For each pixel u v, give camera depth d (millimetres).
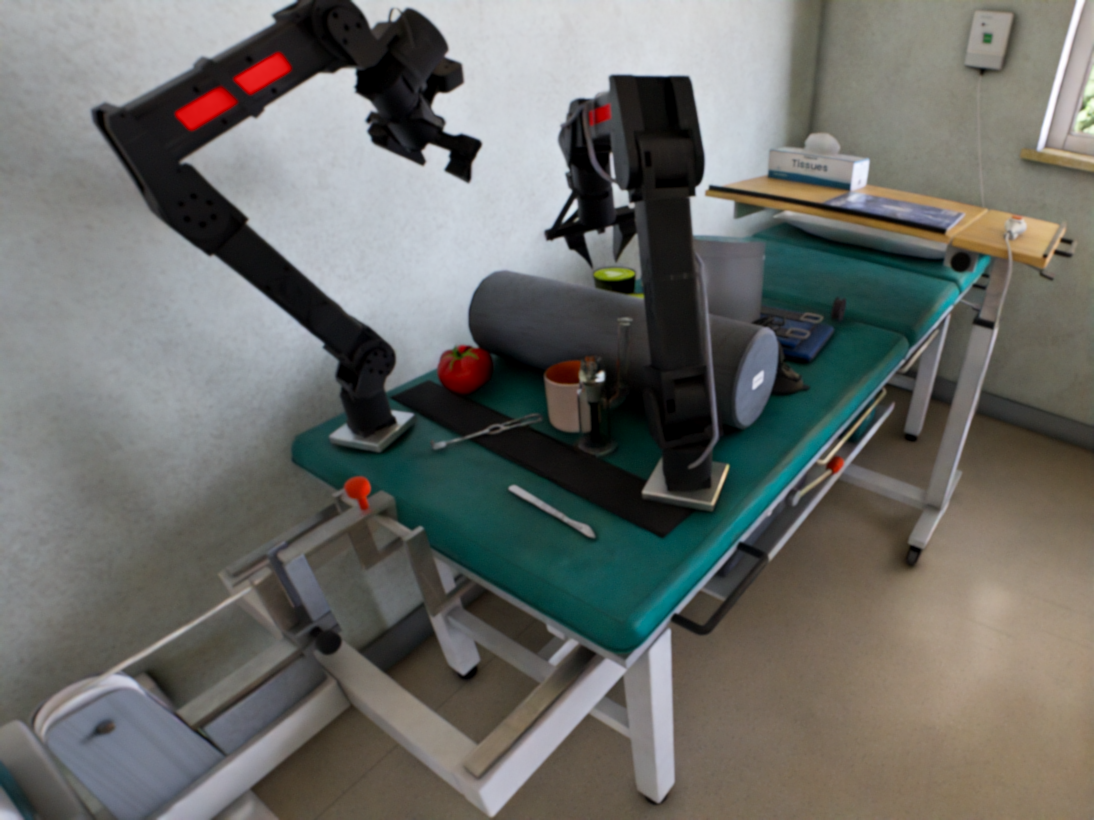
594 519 742
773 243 1754
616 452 856
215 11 665
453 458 826
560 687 672
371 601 1201
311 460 830
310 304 694
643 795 1111
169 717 518
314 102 786
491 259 1169
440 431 877
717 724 1242
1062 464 2094
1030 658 1410
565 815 1069
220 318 786
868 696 1313
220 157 718
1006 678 1362
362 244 929
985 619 1503
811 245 1770
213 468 846
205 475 839
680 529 736
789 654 1394
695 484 762
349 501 693
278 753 623
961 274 1647
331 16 573
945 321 1862
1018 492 1943
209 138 553
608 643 630
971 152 1890
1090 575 1648
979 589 1586
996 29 1644
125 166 546
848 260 1662
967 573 1632
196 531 853
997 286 1324
